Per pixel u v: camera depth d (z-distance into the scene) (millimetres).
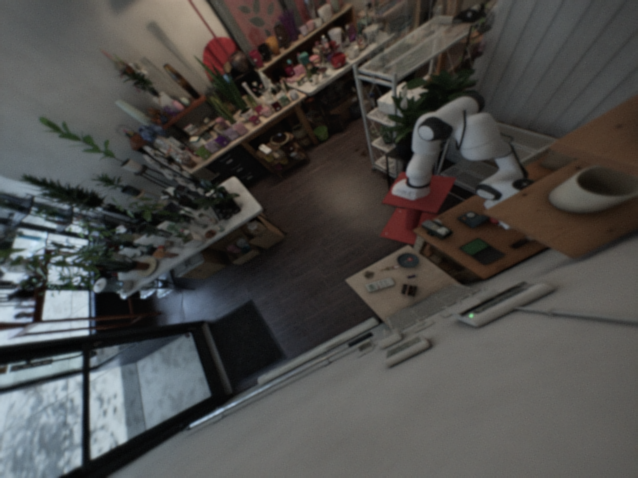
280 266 2378
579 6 873
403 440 203
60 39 1853
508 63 1197
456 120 686
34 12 1694
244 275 2505
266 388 1012
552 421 144
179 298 2721
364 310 1871
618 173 466
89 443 1150
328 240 2299
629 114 308
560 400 157
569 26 932
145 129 2378
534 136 1394
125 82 2253
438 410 220
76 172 2744
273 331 2089
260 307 2251
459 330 447
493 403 189
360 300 1919
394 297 1073
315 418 380
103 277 2922
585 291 316
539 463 123
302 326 2007
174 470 534
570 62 1015
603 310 243
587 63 982
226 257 2730
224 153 2558
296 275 2258
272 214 2762
